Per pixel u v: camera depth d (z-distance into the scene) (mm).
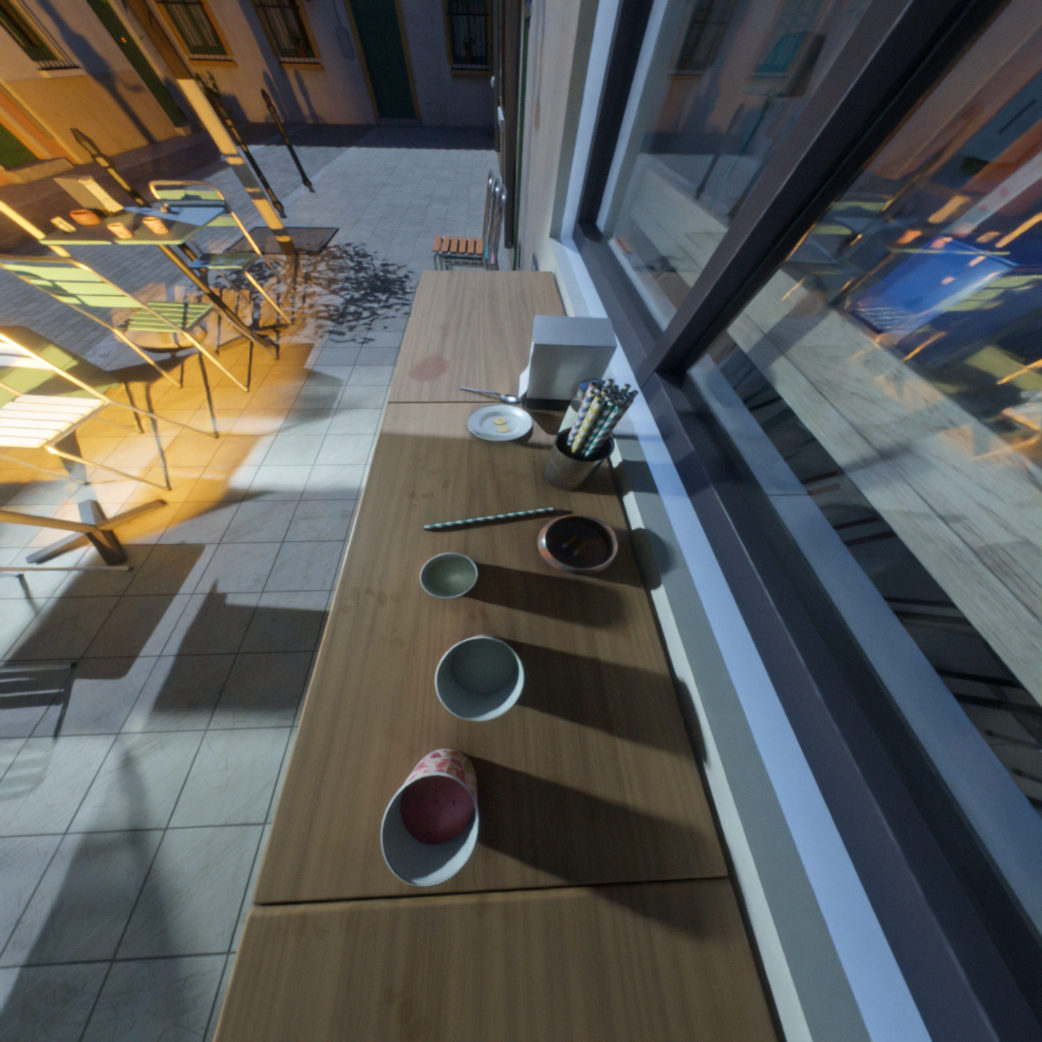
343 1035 192
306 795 252
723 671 283
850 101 208
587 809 250
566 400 494
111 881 768
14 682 997
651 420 472
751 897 220
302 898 222
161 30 1975
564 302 741
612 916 220
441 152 5894
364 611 334
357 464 1537
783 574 289
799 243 295
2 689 986
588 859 235
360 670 303
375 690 293
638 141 546
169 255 1597
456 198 4181
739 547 310
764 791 238
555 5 739
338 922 216
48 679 1004
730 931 217
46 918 734
